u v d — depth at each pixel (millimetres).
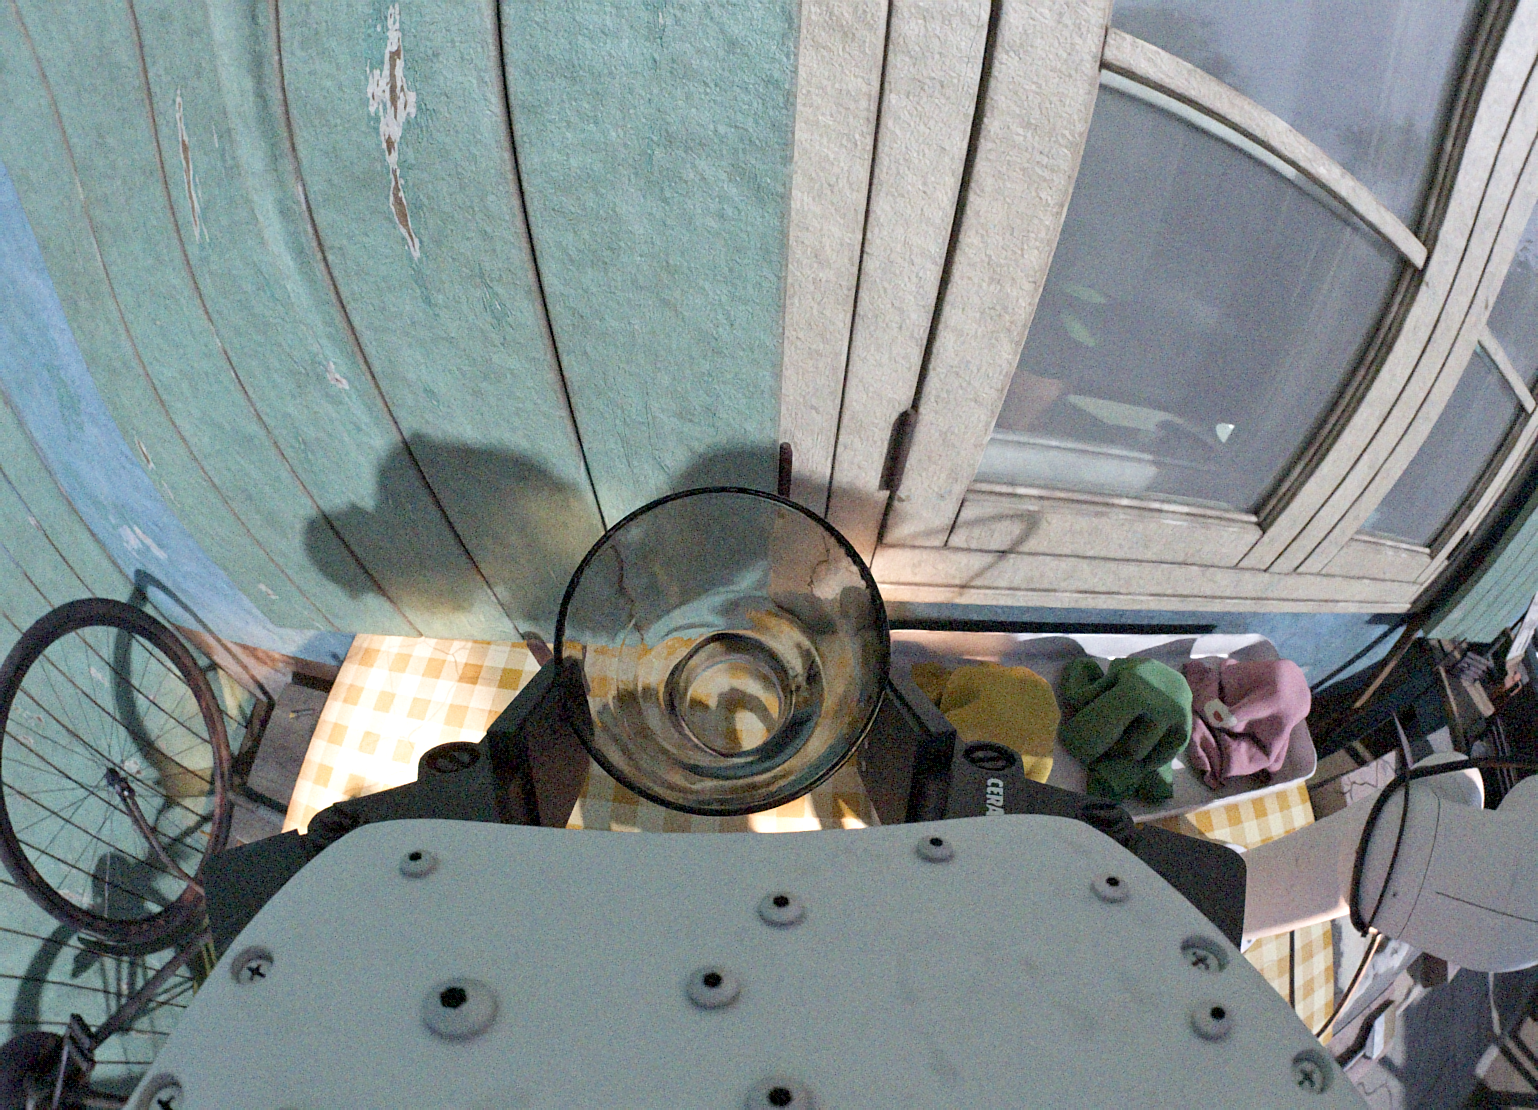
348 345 200
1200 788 433
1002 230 225
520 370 227
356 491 277
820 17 149
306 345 194
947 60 162
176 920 399
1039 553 428
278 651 784
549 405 244
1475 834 74
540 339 215
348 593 365
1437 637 443
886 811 103
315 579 348
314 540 311
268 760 690
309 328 188
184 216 111
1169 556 417
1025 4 133
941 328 273
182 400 194
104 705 506
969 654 534
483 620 399
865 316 271
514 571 349
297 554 322
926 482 367
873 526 405
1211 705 452
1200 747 454
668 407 251
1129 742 429
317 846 51
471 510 299
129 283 116
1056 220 216
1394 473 296
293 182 129
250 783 651
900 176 210
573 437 262
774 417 259
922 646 523
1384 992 212
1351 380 257
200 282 144
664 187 168
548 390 237
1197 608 476
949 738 88
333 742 429
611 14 113
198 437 219
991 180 206
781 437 335
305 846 53
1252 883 296
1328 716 935
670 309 210
